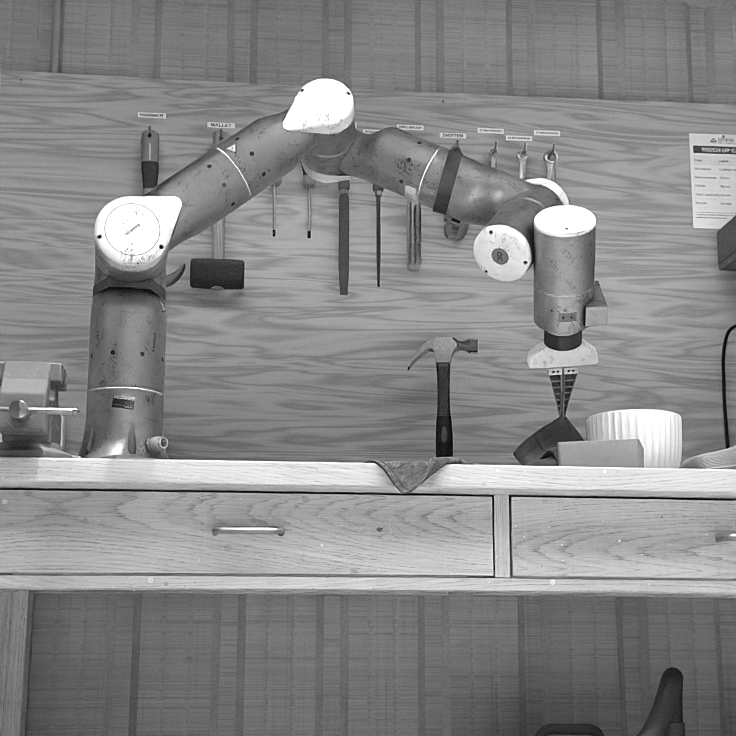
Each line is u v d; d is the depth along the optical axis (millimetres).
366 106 2822
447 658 2658
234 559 2064
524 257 2176
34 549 2035
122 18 2862
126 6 2869
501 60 2936
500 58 2936
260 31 2890
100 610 2603
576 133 2860
